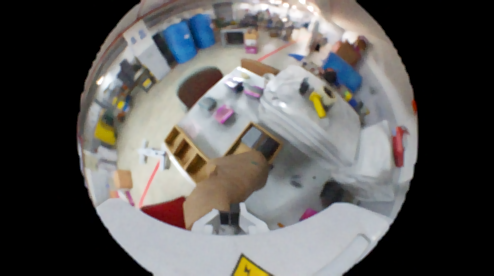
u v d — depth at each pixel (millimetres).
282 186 500
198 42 2535
